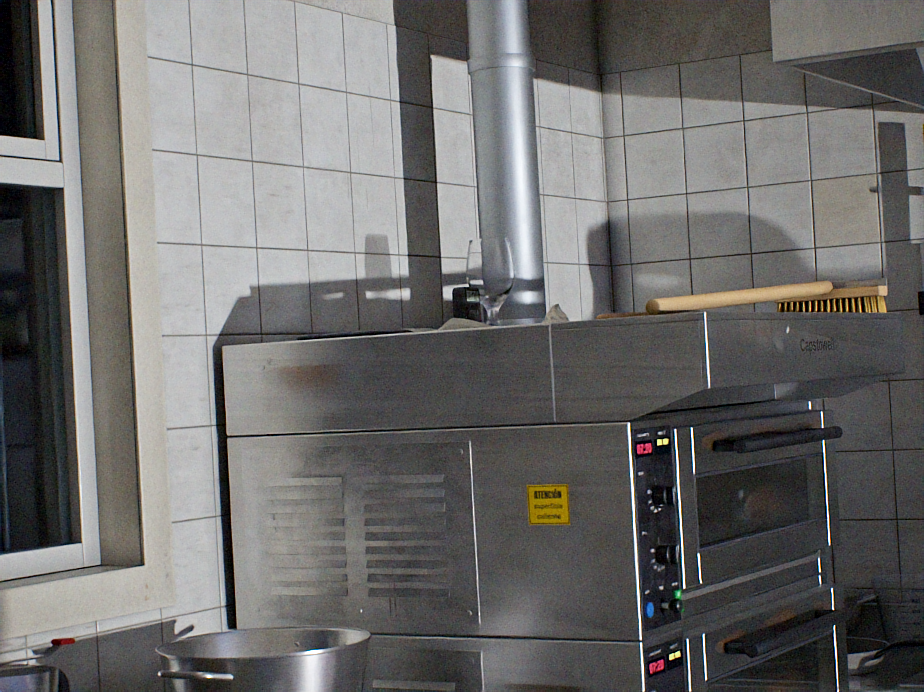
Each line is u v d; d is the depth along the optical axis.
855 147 4.124
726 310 4.285
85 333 3.008
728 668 3.006
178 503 3.049
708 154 4.303
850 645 3.838
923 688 3.479
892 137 4.082
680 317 2.705
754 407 3.263
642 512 2.769
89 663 2.852
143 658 2.955
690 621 2.989
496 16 3.530
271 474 3.081
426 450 2.927
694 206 4.322
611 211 4.431
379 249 3.595
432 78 3.794
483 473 2.877
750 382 2.814
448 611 2.911
